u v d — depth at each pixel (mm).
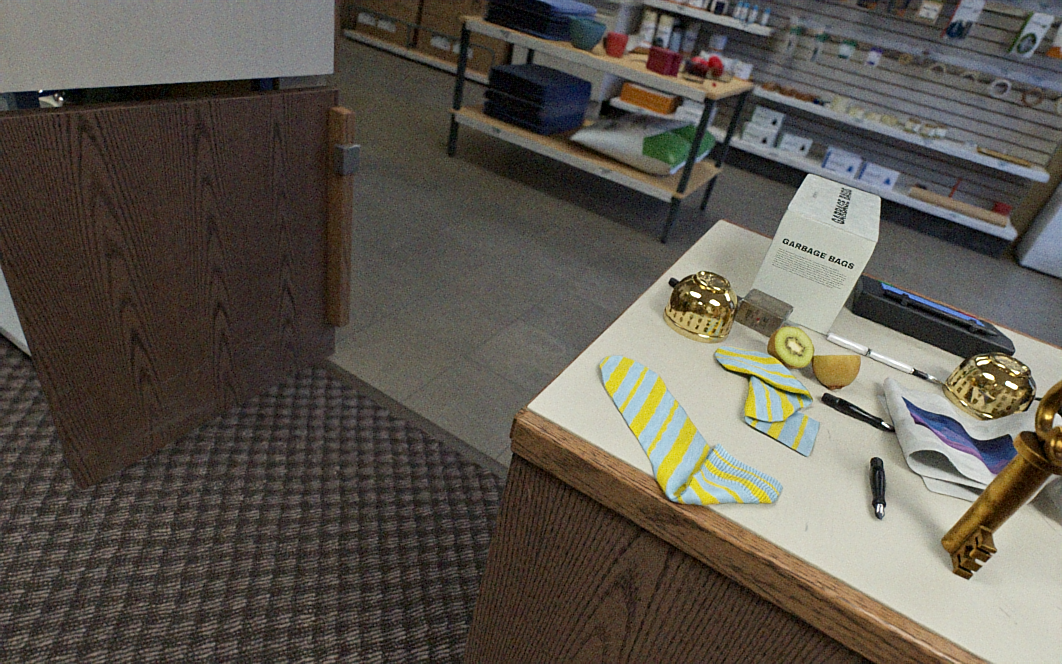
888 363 650
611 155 2853
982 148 3816
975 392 592
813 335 677
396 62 5062
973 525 409
